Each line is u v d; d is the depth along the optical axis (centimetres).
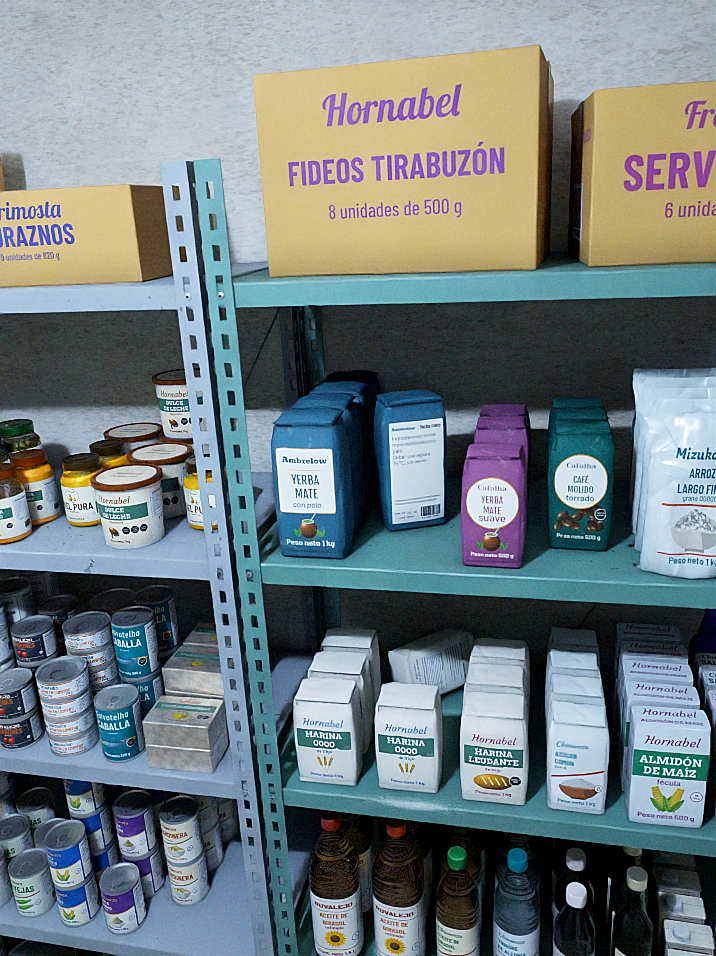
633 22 118.9
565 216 129.6
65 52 138.6
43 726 146.0
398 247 100.9
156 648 140.9
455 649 147.7
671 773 112.6
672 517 101.4
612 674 152.8
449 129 94.8
